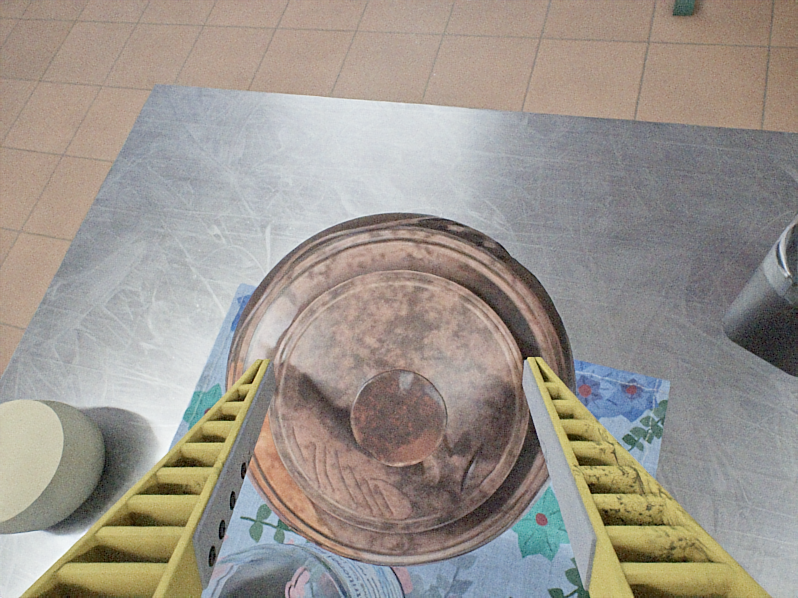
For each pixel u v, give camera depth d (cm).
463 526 19.2
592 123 55.5
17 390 58.2
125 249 62.3
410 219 20.5
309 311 18.6
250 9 212.8
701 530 11.4
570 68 170.4
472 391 18.1
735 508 40.6
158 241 61.7
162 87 71.1
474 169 56.4
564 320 48.6
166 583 10.4
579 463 14.0
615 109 161.5
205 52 209.0
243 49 205.2
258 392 16.4
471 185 55.8
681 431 43.3
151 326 57.6
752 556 39.3
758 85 154.5
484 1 188.5
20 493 45.8
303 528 19.6
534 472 19.3
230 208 61.3
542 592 41.1
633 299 48.0
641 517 12.3
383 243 19.5
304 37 200.6
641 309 47.5
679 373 44.9
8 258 190.8
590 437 14.8
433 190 56.5
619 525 12.4
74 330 59.6
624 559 11.6
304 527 19.5
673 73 161.8
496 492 19.1
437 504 18.3
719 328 45.6
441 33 187.2
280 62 198.4
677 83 160.3
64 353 58.7
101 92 213.2
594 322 48.0
